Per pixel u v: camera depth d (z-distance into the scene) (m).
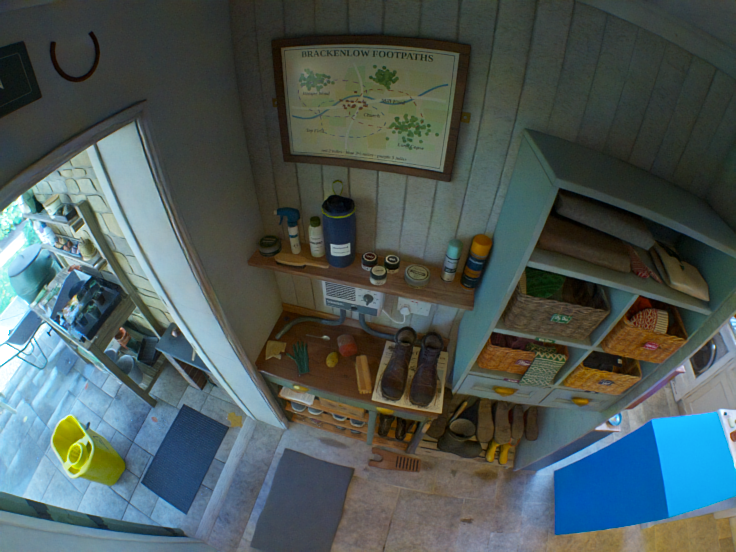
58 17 0.230
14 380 1.857
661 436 0.884
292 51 0.705
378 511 1.603
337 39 0.653
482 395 1.114
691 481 0.690
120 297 1.598
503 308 0.763
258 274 1.306
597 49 0.479
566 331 0.775
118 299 1.583
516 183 0.760
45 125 0.307
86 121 0.392
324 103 0.811
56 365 2.091
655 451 0.858
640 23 0.370
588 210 0.548
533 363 0.903
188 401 2.066
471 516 1.545
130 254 1.449
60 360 2.139
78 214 1.201
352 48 0.673
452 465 1.806
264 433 1.951
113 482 1.470
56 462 1.456
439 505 1.616
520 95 0.655
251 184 1.093
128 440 1.759
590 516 1.122
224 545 1.362
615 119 0.587
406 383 1.316
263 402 1.625
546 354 0.881
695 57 0.349
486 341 0.877
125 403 1.971
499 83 0.650
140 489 1.516
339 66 0.718
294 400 1.649
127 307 1.672
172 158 0.675
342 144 0.898
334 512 1.584
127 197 0.703
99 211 1.260
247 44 0.712
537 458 1.481
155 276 0.953
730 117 0.386
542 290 0.787
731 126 0.399
